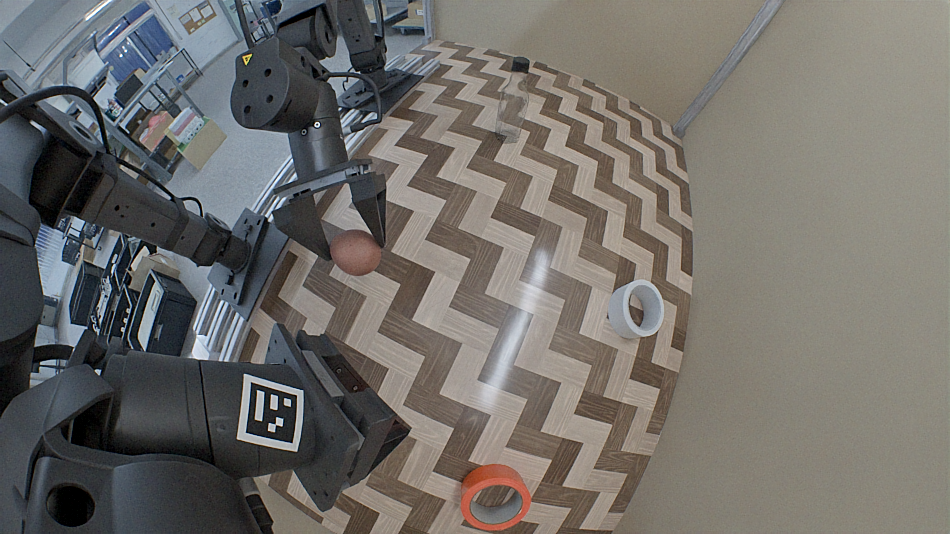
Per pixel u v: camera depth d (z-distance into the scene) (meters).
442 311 0.403
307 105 0.157
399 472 0.313
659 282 0.430
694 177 0.505
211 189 1.423
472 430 0.343
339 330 0.385
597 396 0.361
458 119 0.546
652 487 0.263
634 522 0.239
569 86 0.629
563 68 0.658
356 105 0.503
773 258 0.217
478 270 0.427
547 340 0.392
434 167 0.494
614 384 0.367
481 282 0.421
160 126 1.083
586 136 0.549
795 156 0.169
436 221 0.454
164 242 0.173
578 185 0.494
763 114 0.236
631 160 0.535
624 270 0.436
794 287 0.166
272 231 0.401
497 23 0.587
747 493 0.105
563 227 0.459
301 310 0.392
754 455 0.130
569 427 0.344
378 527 0.269
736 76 0.304
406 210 0.460
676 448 0.273
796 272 0.166
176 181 1.481
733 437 0.179
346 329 0.387
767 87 0.209
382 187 0.261
